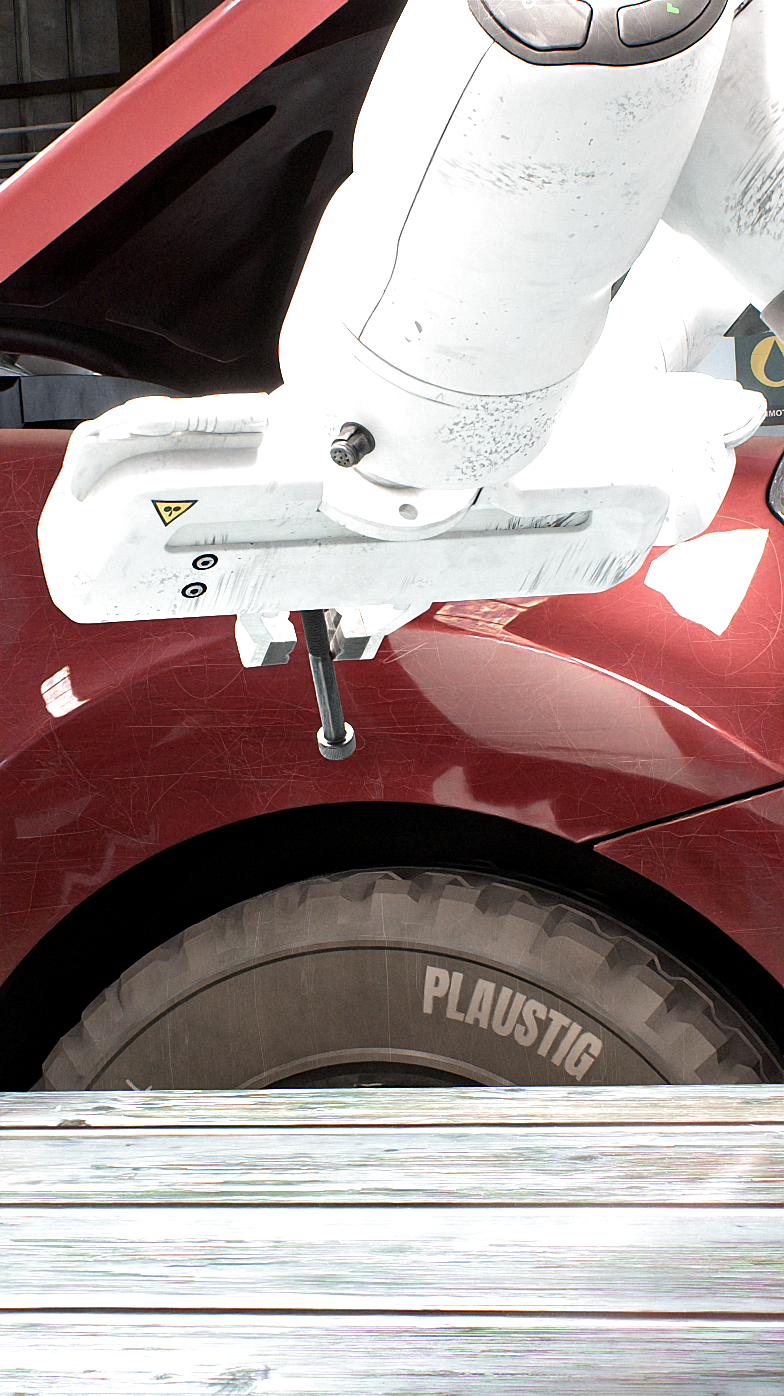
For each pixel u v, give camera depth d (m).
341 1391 1.153
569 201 0.770
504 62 0.747
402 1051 2.467
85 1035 2.548
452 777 2.440
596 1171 1.541
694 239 0.848
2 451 2.609
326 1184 1.545
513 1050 2.437
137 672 2.510
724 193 0.824
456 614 2.439
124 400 3.441
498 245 0.783
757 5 0.814
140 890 2.797
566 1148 1.605
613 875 2.820
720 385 1.094
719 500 1.053
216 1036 2.502
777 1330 1.208
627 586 2.423
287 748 2.479
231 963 2.494
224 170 3.374
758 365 12.265
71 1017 2.906
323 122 3.441
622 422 0.944
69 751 2.528
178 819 2.515
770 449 2.453
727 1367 1.157
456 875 2.518
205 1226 1.460
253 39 2.576
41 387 3.228
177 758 2.505
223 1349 1.225
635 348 1.125
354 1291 1.312
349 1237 1.419
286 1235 1.431
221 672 2.488
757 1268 1.314
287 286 3.818
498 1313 1.259
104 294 3.483
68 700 2.533
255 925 2.501
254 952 2.490
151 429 0.873
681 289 1.162
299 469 0.897
